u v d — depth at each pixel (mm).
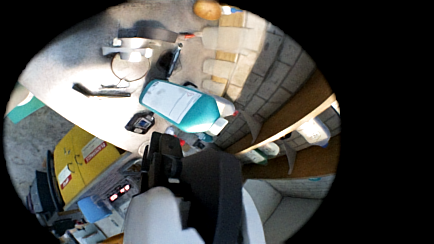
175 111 175
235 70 289
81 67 80
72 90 99
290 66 94
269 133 255
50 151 548
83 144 527
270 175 371
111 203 456
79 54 58
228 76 322
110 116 212
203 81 375
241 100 407
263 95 286
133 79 178
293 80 124
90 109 157
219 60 274
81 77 95
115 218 644
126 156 417
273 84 209
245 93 355
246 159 769
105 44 71
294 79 118
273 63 140
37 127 343
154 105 203
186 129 175
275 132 215
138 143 402
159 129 443
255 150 431
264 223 393
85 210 279
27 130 250
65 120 581
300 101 119
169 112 183
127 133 307
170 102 180
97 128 204
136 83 192
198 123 160
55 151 537
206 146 1025
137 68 159
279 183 519
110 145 495
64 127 608
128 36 79
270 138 233
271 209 476
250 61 202
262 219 439
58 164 457
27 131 252
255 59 180
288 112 179
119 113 227
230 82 367
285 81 156
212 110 148
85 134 576
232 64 254
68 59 51
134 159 465
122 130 280
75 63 66
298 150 258
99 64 99
